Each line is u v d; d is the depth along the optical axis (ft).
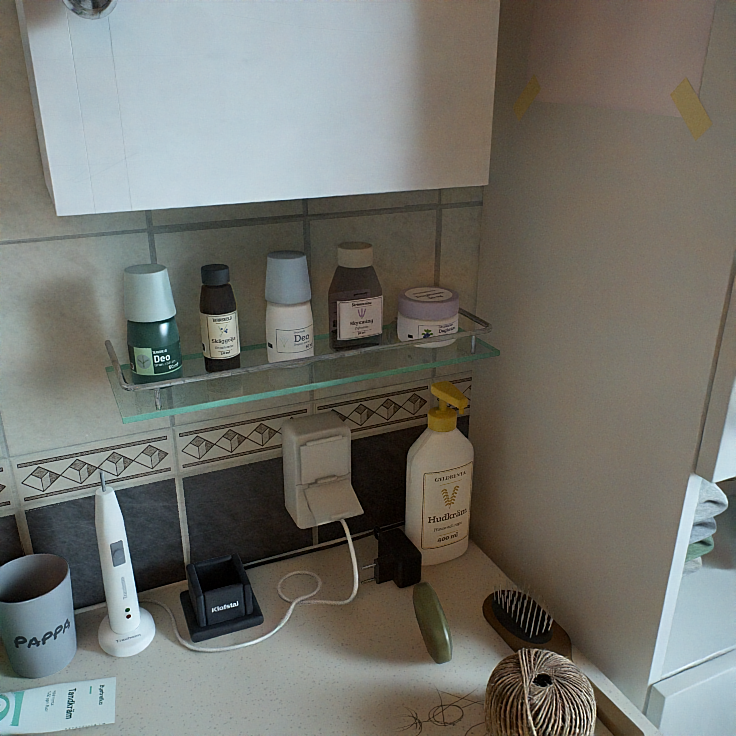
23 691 2.152
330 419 2.632
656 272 1.952
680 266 1.876
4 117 1.936
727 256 1.744
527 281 2.477
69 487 2.376
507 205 2.510
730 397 1.812
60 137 1.542
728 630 2.453
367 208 2.471
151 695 2.195
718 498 2.593
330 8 1.681
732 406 1.826
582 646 2.527
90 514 2.441
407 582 2.635
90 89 1.534
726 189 1.717
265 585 2.660
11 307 2.110
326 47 1.708
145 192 1.653
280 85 1.694
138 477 2.466
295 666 2.302
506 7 2.344
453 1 1.798
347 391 2.697
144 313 2.005
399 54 1.788
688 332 1.887
